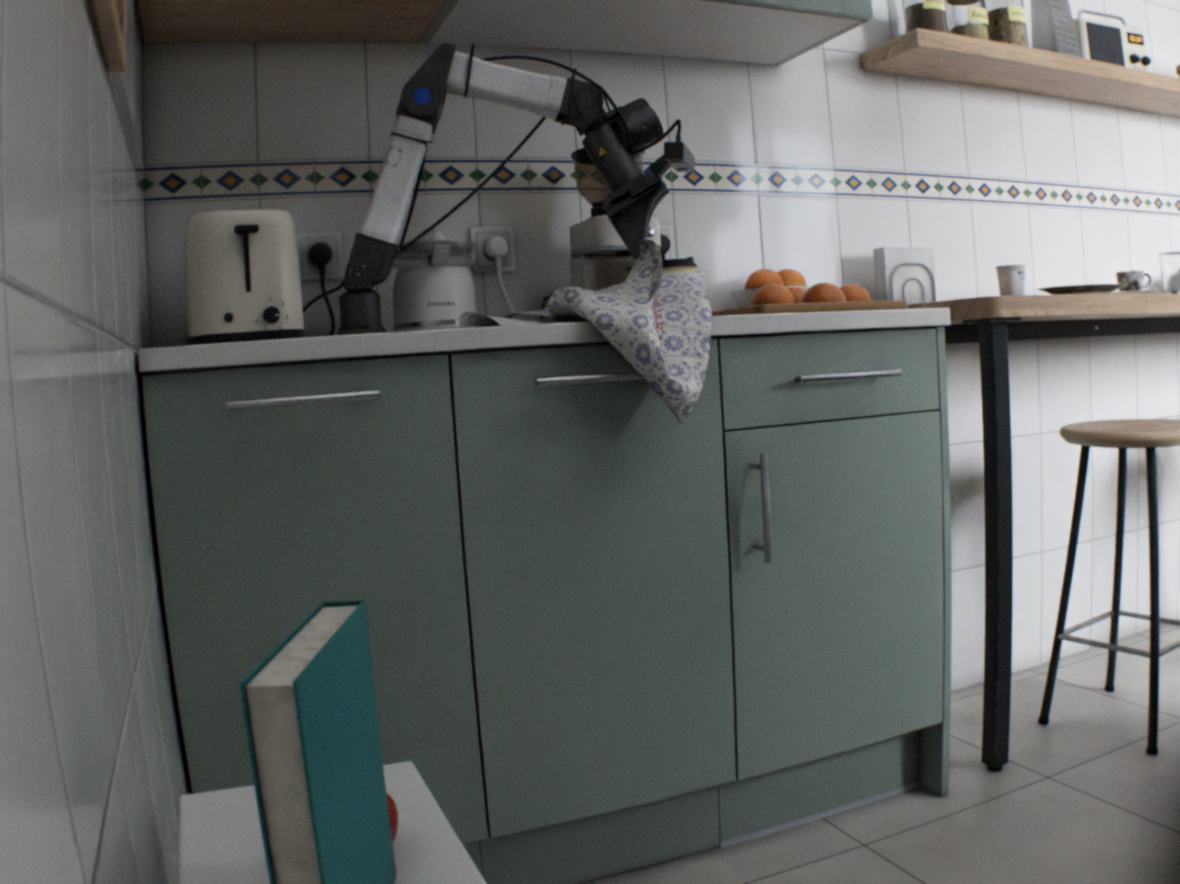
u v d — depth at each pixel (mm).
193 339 1340
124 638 772
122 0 921
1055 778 1739
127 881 563
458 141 1798
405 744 1365
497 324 1541
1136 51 2296
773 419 1559
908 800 1738
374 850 593
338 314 1734
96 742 541
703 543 1522
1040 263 2336
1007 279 1852
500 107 1824
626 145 1561
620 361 1460
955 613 2273
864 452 1626
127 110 1214
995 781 1767
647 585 1491
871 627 1648
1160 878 1326
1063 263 2367
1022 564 2349
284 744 474
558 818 1454
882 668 1662
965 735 2009
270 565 1290
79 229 689
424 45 1766
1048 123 2339
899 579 1666
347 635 582
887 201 2153
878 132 2139
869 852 1561
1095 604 2462
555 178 1869
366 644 631
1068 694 2164
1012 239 2298
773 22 1747
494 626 1406
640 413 1475
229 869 660
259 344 1259
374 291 1507
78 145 691
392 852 645
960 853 1514
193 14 1475
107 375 844
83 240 712
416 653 1366
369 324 1483
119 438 915
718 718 1546
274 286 1354
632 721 1491
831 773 1713
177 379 1237
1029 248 2320
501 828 1421
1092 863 1411
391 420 1342
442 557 1375
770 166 2038
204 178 1637
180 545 1246
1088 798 1635
